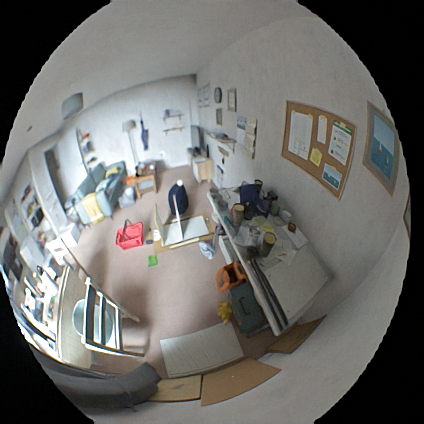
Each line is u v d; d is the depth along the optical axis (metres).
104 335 0.498
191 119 3.064
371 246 0.258
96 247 1.800
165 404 0.285
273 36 0.377
